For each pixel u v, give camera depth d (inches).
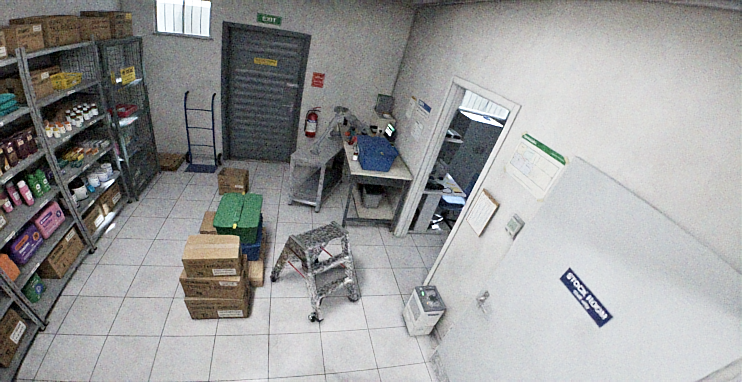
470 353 75.12
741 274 26.52
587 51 50.79
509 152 73.20
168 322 79.57
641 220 37.98
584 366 44.56
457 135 122.29
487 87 81.88
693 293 31.11
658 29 37.86
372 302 110.57
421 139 124.63
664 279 34.61
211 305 81.34
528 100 66.69
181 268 96.94
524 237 59.99
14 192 56.39
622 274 40.28
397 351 95.97
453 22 101.16
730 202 31.31
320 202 146.50
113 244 94.56
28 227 60.32
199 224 117.38
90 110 80.66
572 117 55.25
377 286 117.99
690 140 35.69
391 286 120.06
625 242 40.13
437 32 113.79
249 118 157.60
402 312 109.53
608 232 42.79
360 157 125.63
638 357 36.62
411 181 132.88
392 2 130.27
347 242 95.16
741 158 29.92
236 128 159.16
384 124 155.90
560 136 58.24
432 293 100.08
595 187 45.07
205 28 184.52
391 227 148.54
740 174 30.13
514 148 71.48
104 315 73.32
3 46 39.88
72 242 78.43
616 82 45.89
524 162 68.07
